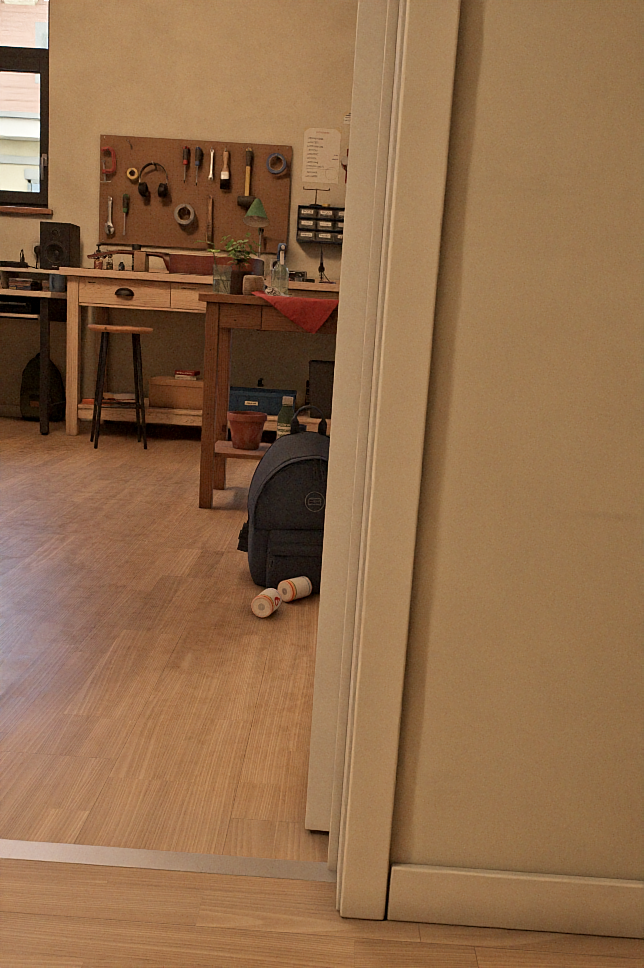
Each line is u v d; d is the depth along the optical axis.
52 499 3.230
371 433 0.970
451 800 1.044
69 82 5.116
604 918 1.052
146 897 1.077
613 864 1.053
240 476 3.926
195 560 2.553
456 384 0.957
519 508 0.980
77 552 2.559
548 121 0.907
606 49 0.894
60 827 1.210
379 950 1.011
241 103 5.110
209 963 0.974
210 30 5.045
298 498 2.305
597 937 1.056
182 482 3.705
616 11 0.887
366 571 0.984
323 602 1.168
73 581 2.289
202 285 4.674
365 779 1.027
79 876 1.108
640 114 0.904
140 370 4.458
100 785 1.322
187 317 5.336
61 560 2.469
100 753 1.417
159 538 2.773
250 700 1.646
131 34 5.061
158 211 5.207
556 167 0.915
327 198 5.191
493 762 1.034
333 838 1.142
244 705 1.624
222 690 1.682
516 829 1.048
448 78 0.889
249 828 1.235
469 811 1.046
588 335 0.944
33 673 1.706
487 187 0.920
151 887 1.096
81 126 5.157
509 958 1.011
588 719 1.021
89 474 3.753
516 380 0.955
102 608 2.098
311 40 5.040
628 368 0.949
